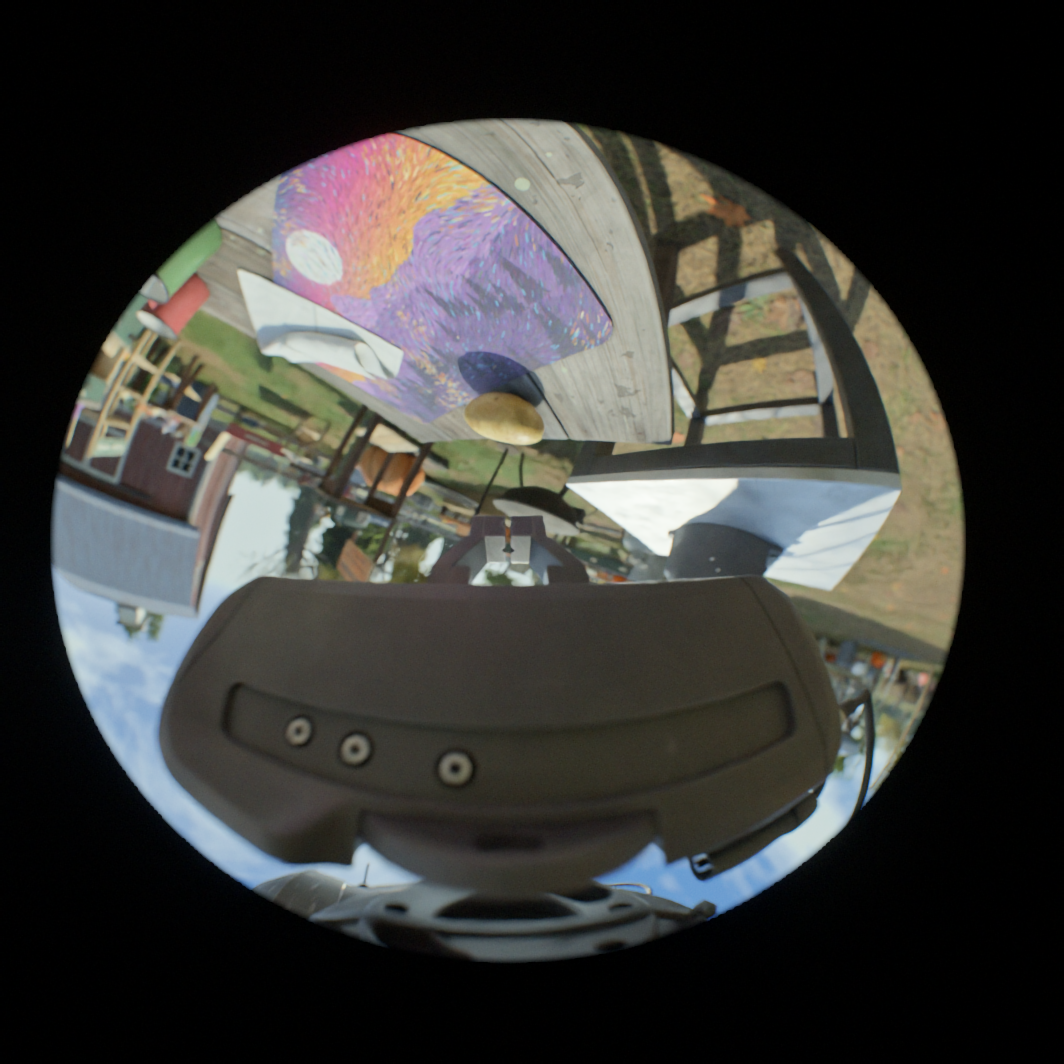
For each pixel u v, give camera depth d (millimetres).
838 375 98
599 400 212
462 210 65
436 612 58
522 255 93
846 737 1631
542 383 218
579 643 52
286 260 91
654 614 57
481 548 95
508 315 145
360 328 190
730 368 456
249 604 56
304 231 65
